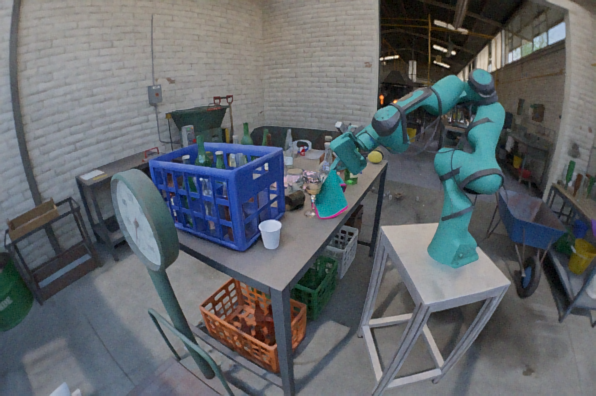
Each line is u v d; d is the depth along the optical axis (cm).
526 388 76.4
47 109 140.2
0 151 104.9
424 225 103.5
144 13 192.8
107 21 160.0
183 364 105.0
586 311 103.1
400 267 83.3
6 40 74.1
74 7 120.7
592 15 98.0
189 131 233.7
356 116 365.4
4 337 80.3
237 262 73.2
